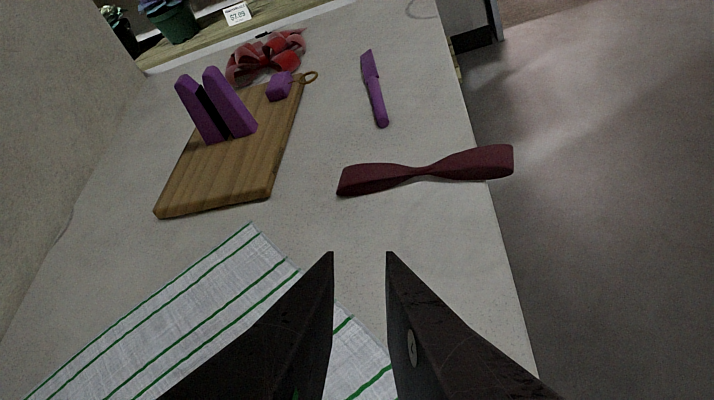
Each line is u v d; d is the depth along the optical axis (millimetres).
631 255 1412
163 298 567
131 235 680
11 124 719
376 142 638
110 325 565
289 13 1718
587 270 1429
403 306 97
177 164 727
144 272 613
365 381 413
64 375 533
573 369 1249
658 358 1193
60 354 561
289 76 772
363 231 536
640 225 1469
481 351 83
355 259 512
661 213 1471
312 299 100
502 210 1692
